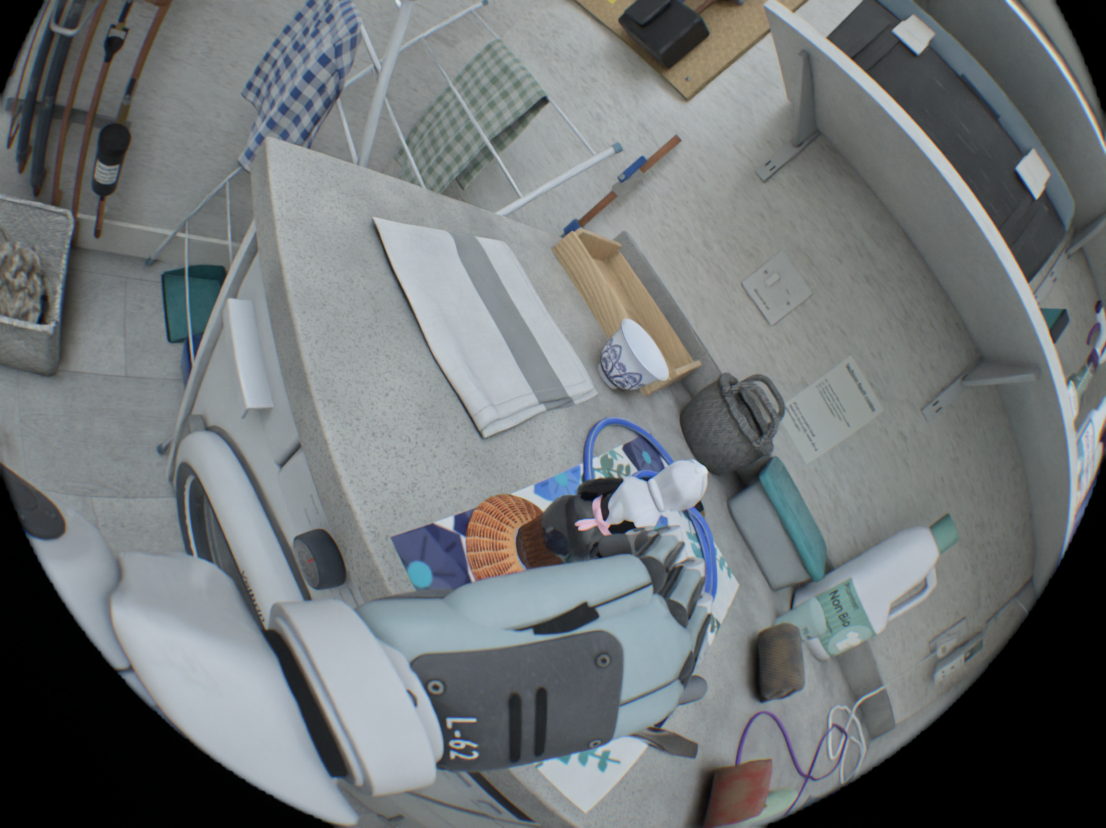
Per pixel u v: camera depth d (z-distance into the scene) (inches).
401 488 9.01
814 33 15.97
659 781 6.12
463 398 12.15
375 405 10.00
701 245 29.02
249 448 14.62
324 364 9.57
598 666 2.43
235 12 25.02
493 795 6.58
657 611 2.98
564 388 16.51
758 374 24.65
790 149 25.72
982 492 16.01
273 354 13.09
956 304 18.47
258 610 10.54
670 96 31.16
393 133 45.13
